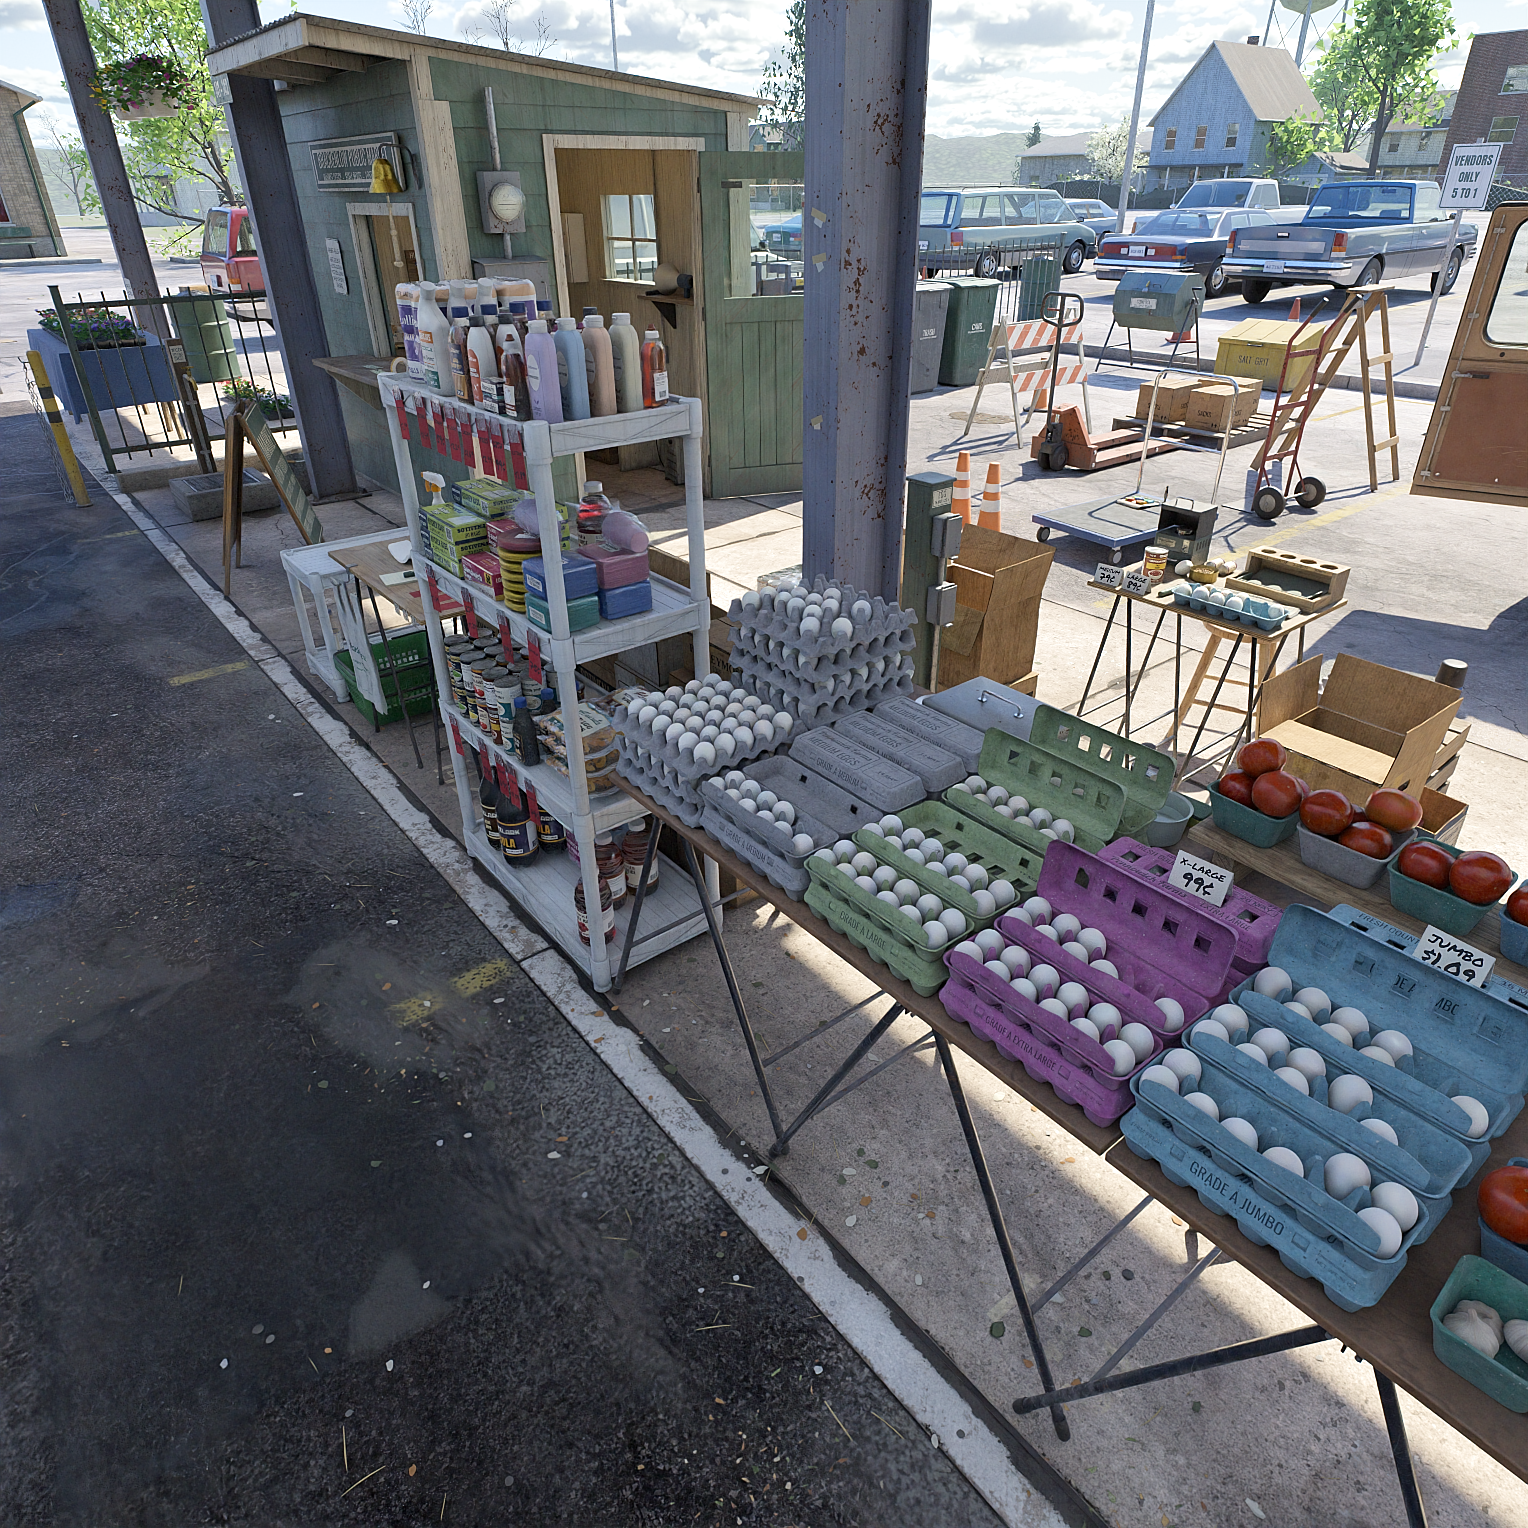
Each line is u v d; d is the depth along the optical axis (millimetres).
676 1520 1584
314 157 6081
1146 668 4356
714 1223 2039
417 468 6461
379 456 6958
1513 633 4651
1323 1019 1318
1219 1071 1272
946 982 1569
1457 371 4620
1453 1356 1038
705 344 6354
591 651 2205
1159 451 7753
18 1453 1678
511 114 5160
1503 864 1457
